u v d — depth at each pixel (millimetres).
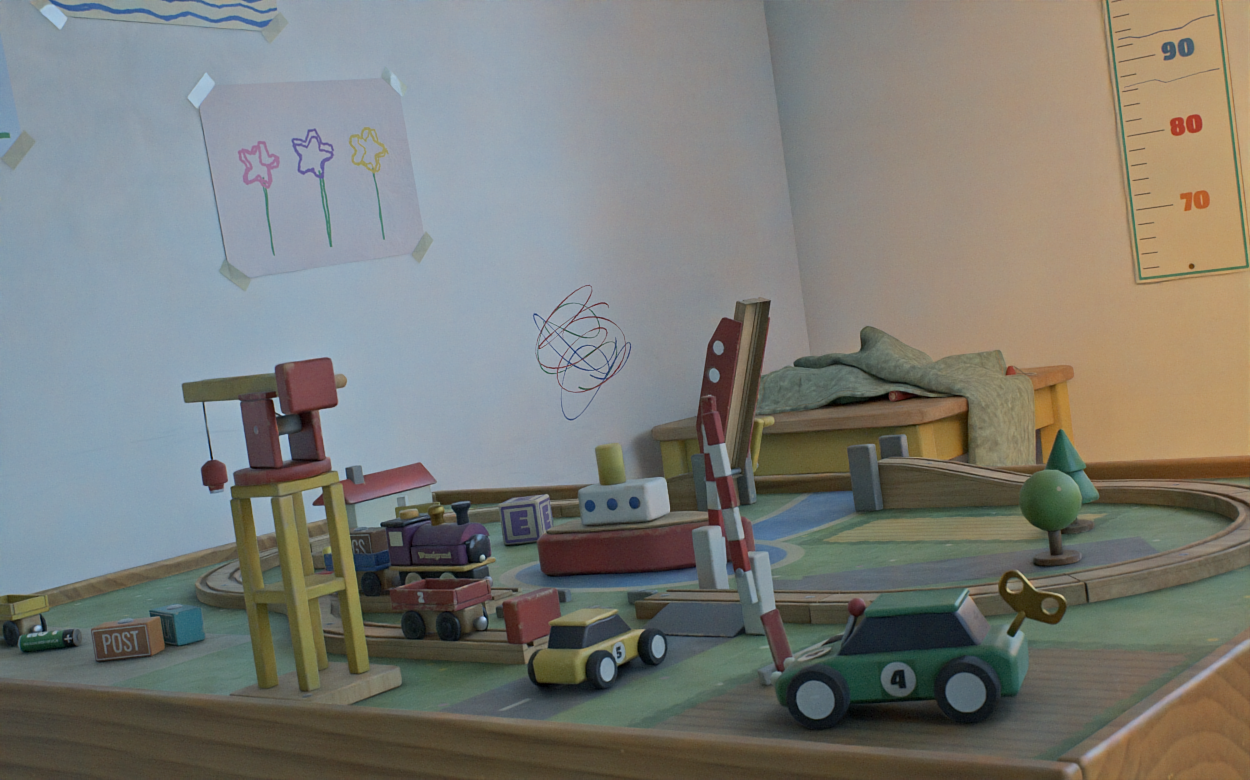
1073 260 2382
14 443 1633
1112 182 2330
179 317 1786
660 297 2406
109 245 1727
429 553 1288
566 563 1372
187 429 1784
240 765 1003
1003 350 2470
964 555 1222
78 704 1108
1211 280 2261
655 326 2393
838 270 2630
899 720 820
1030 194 2410
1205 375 2284
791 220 2670
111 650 1285
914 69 2500
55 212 1683
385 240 2013
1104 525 1263
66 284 1687
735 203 2559
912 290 2552
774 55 2652
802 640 1023
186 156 1806
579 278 2276
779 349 2622
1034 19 2370
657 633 1012
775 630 922
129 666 1251
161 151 1783
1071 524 1258
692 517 1345
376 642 1155
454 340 2091
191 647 1294
